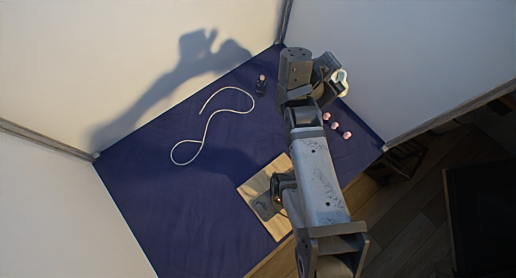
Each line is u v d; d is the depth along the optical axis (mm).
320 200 325
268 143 770
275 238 663
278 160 741
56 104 511
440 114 557
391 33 542
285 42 899
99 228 537
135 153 747
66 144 620
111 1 419
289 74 406
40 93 469
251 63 877
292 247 1459
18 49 387
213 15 598
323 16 673
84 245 455
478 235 1248
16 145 473
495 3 376
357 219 1525
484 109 1504
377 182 1600
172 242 661
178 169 733
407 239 1491
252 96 829
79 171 629
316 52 790
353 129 795
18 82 427
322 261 325
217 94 828
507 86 416
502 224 1259
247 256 654
